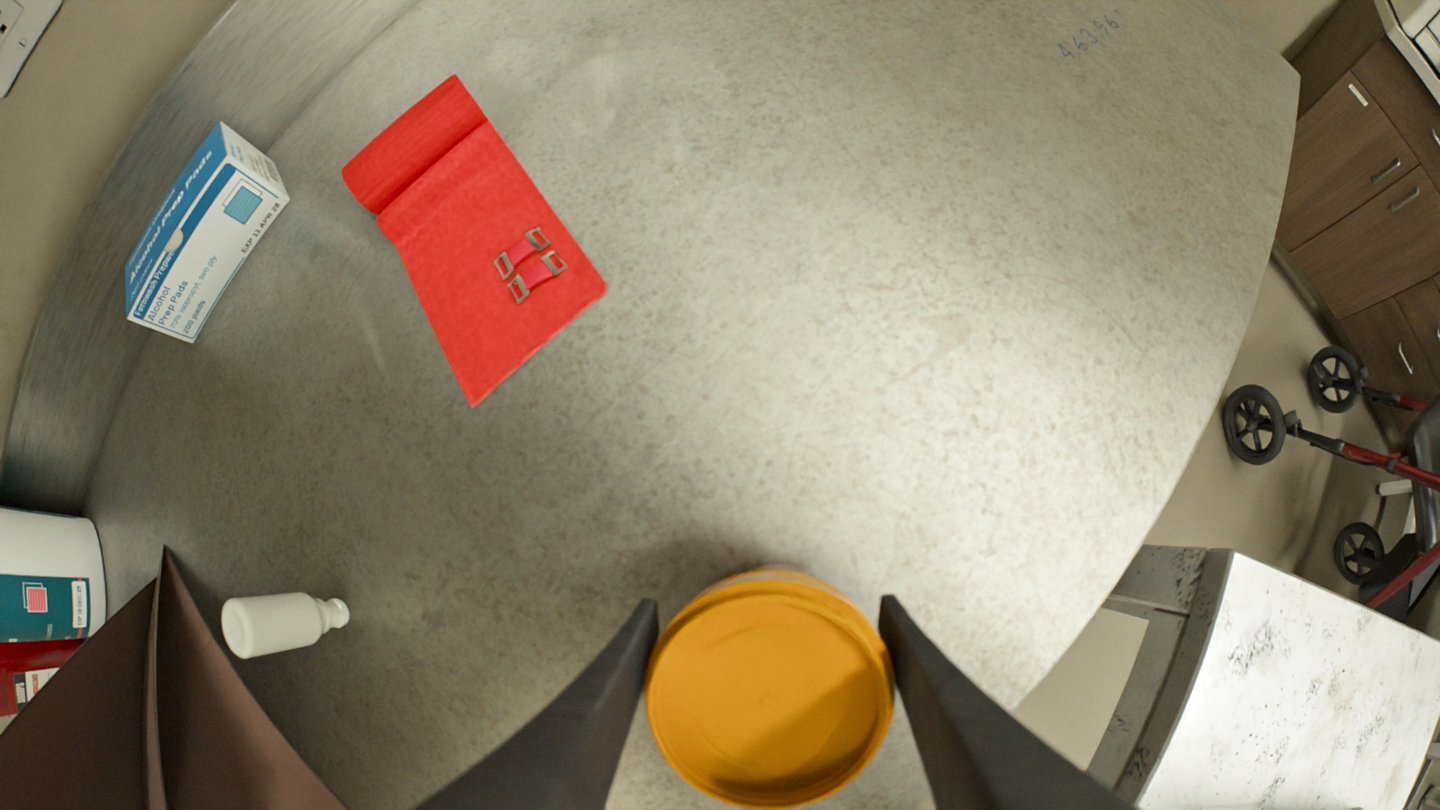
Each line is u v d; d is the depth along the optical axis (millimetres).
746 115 197
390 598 170
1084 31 197
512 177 202
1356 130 486
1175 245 168
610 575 165
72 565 161
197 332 214
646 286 185
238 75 186
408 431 183
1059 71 191
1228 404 903
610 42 216
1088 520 152
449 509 175
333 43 228
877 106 193
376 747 156
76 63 84
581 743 60
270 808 150
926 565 156
